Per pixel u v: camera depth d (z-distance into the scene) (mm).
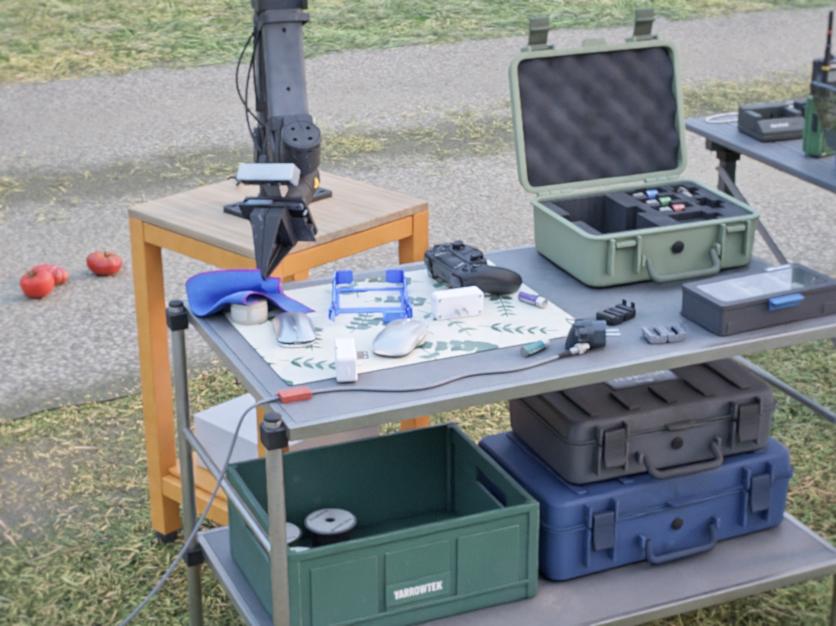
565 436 2364
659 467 2430
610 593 2374
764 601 2726
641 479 2420
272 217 2346
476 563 2297
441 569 2276
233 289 2349
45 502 3075
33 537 2950
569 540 2371
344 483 2513
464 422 3401
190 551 2512
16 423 3412
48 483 3148
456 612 2315
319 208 2696
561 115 2600
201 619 2567
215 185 2826
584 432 2352
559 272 2504
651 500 2413
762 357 3721
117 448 3280
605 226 2615
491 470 2422
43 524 2994
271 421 1990
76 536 2946
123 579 2809
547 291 2426
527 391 2110
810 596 2724
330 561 2199
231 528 2449
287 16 2455
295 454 2460
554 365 2160
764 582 2406
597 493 2379
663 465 2430
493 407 3471
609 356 2188
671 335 2228
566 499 2362
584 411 2387
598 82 2623
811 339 2282
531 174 2595
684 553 2447
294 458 2462
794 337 2268
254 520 2162
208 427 2827
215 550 2501
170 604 2723
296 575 2182
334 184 2827
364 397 2066
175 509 2913
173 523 2919
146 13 7759
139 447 3299
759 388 2462
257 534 2133
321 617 2223
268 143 2497
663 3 7806
